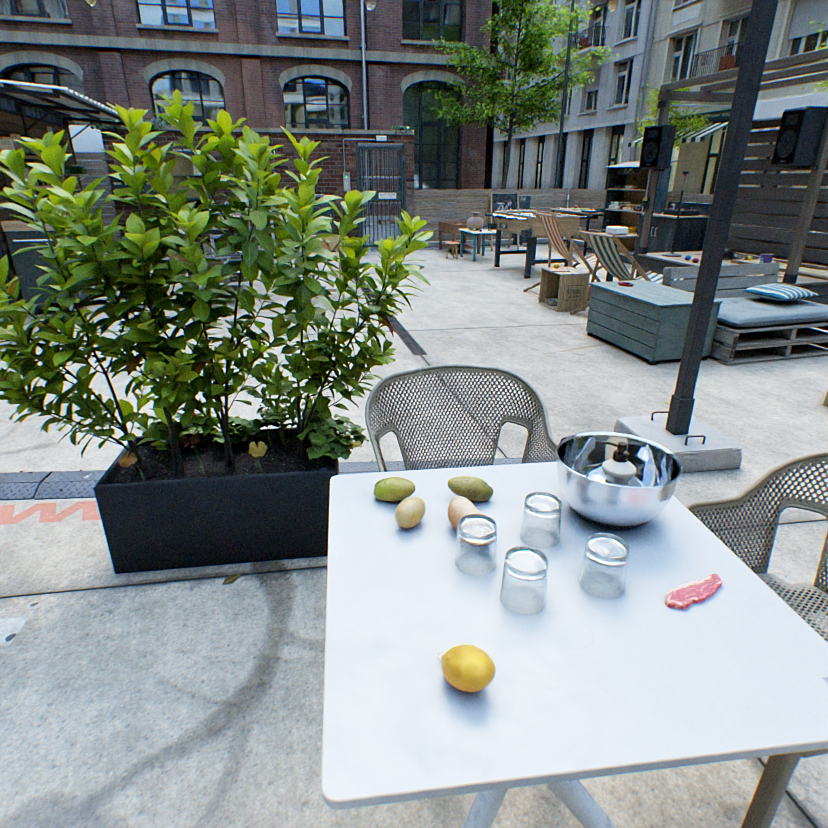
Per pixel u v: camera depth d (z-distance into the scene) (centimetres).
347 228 191.7
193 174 1030.6
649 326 452.3
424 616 95.7
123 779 144.7
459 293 734.7
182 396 193.9
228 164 195.1
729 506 146.6
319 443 215.7
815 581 145.6
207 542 218.8
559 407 374.9
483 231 999.4
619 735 75.4
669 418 308.6
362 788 68.9
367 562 109.0
